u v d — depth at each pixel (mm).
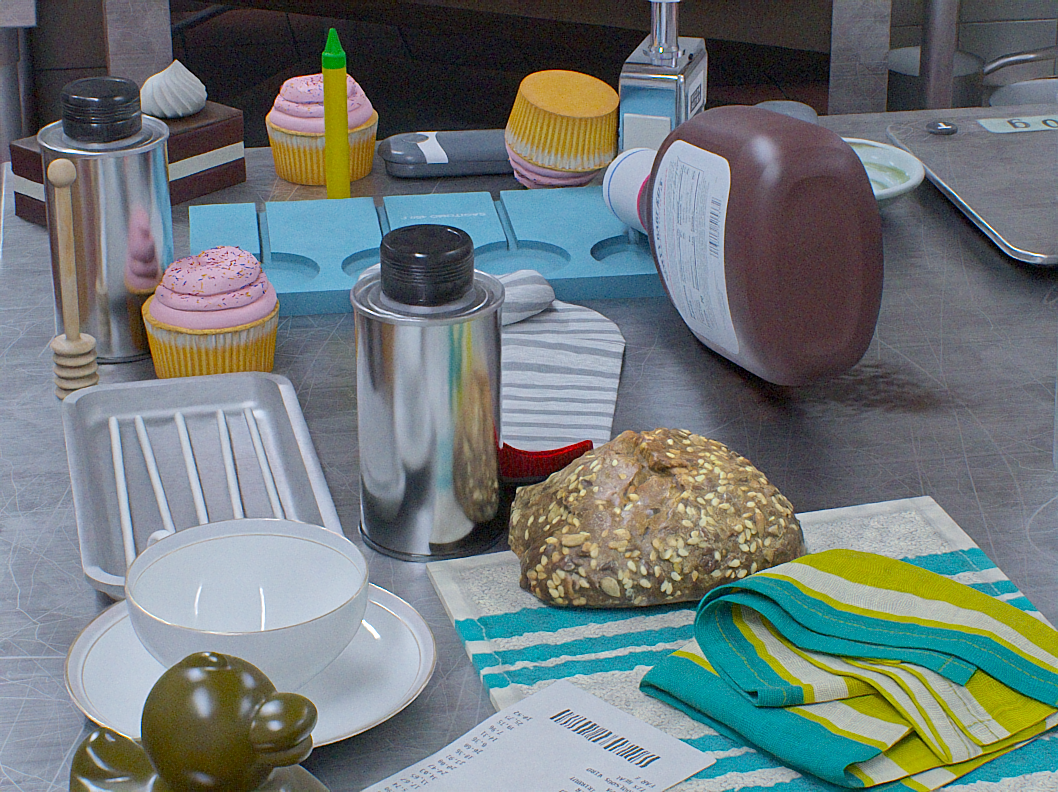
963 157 1401
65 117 1164
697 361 1192
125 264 1176
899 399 1150
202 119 1392
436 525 1006
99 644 926
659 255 1214
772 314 1095
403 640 930
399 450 995
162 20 2845
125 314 1185
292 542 935
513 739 883
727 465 990
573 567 957
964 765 861
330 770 873
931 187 1410
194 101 1390
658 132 1379
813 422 1130
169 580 924
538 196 1364
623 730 887
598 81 1403
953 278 1286
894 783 851
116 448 1090
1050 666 898
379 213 1358
